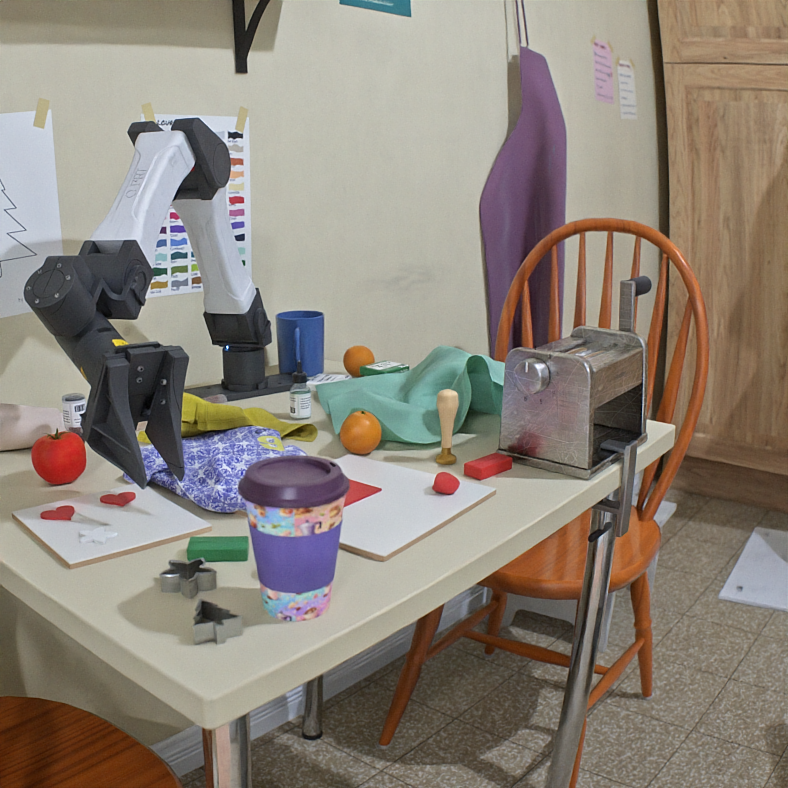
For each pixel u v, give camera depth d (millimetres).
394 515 853
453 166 1839
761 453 2360
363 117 1643
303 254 1581
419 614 714
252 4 1442
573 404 915
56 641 1338
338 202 1623
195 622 657
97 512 898
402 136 1721
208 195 1153
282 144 1520
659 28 2550
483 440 1078
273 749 1602
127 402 852
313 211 1585
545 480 926
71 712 1034
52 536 839
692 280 1449
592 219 1598
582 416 908
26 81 1201
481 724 1611
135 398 894
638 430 1012
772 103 2162
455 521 842
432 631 1514
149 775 906
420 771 1485
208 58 1398
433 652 1583
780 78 2120
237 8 1416
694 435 2554
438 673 1825
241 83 1447
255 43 1456
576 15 2156
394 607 689
